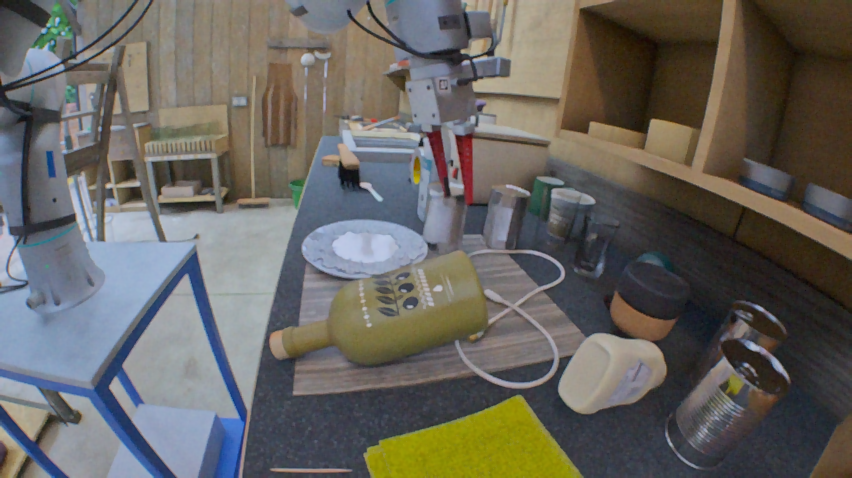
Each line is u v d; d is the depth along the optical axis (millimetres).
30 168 272
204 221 2623
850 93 199
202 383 1160
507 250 594
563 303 458
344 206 737
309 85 2914
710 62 414
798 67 266
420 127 2183
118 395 969
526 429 248
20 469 497
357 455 227
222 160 2981
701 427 205
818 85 243
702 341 381
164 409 718
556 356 344
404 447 227
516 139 777
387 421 262
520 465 217
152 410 701
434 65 360
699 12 306
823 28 173
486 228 600
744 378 179
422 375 313
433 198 530
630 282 341
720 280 431
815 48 221
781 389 162
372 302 281
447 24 330
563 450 241
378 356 283
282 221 2793
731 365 193
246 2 2386
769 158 331
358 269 456
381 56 2965
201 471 603
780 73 269
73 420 760
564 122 543
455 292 282
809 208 204
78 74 1006
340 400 276
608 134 462
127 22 2068
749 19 223
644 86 549
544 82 899
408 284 289
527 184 839
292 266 478
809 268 291
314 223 633
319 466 213
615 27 481
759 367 188
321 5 319
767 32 236
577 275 542
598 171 750
